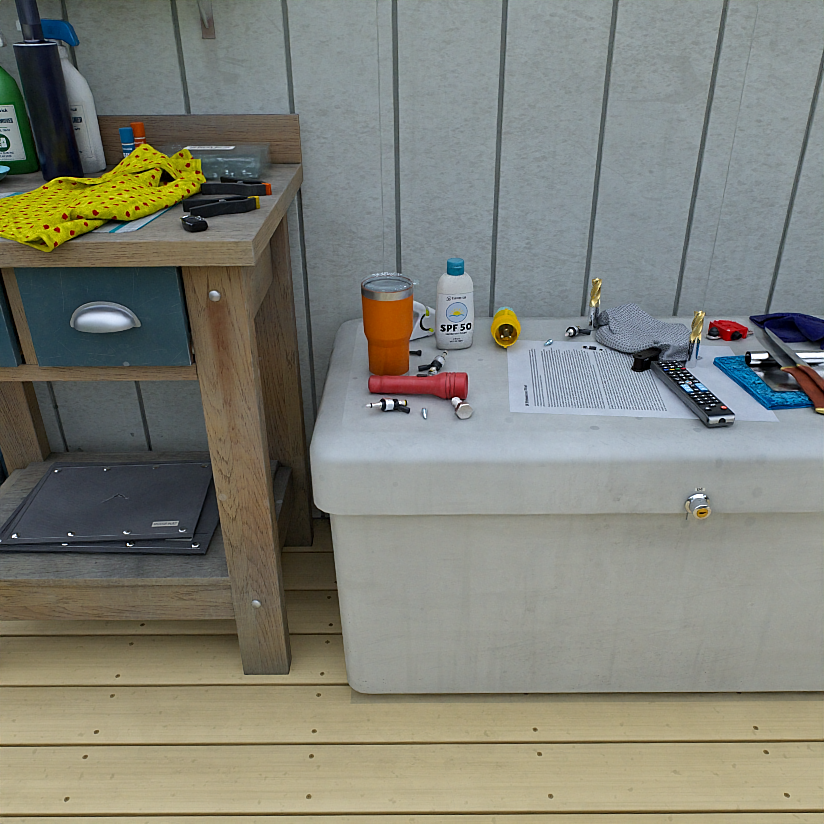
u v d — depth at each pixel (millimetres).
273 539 1365
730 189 1585
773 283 1692
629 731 1401
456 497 1193
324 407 1282
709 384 1331
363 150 1547
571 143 1541
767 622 1361
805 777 1317
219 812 1269
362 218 1612
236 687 1496
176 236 1071
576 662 1410
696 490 1187
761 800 1280
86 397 1811
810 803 1275
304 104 1506
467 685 1440
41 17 1433
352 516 1242
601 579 1310
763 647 1391
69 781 1319
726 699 1463
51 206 1204
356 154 1551
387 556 1284
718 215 1610
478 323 1583
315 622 1649
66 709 1452
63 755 1364
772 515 1243
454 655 1400
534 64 1472
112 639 1609
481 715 1434
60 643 1600
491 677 1429
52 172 1372
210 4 1421
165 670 1534
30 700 1471
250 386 1218
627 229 1624
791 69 1477
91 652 1578
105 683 1507
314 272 1668
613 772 1328
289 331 1605
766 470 1171
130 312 1140
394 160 1562
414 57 1466
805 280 1678
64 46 1368
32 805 1281
